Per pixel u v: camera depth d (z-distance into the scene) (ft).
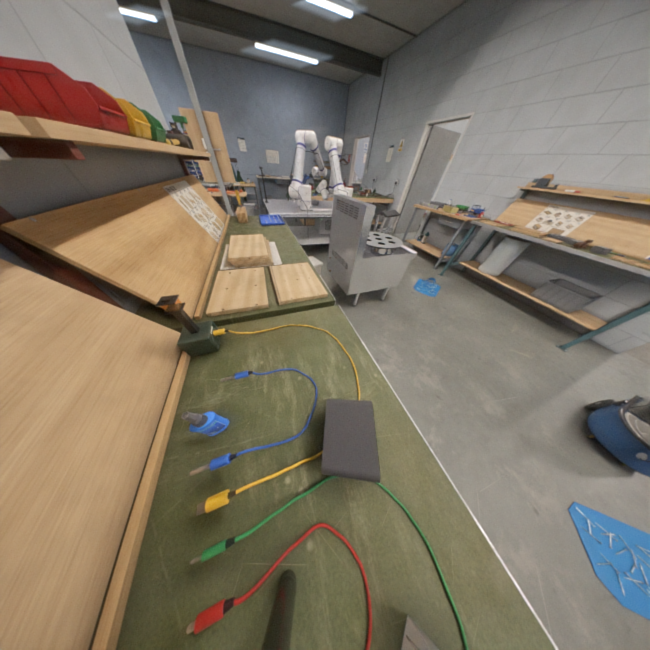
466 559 0.689
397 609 0.597
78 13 1.591
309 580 0.629
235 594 0.596
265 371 1.257
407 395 3.971
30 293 0.762
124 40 2.301
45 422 0.635
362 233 4.071
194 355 1.287
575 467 3.136
